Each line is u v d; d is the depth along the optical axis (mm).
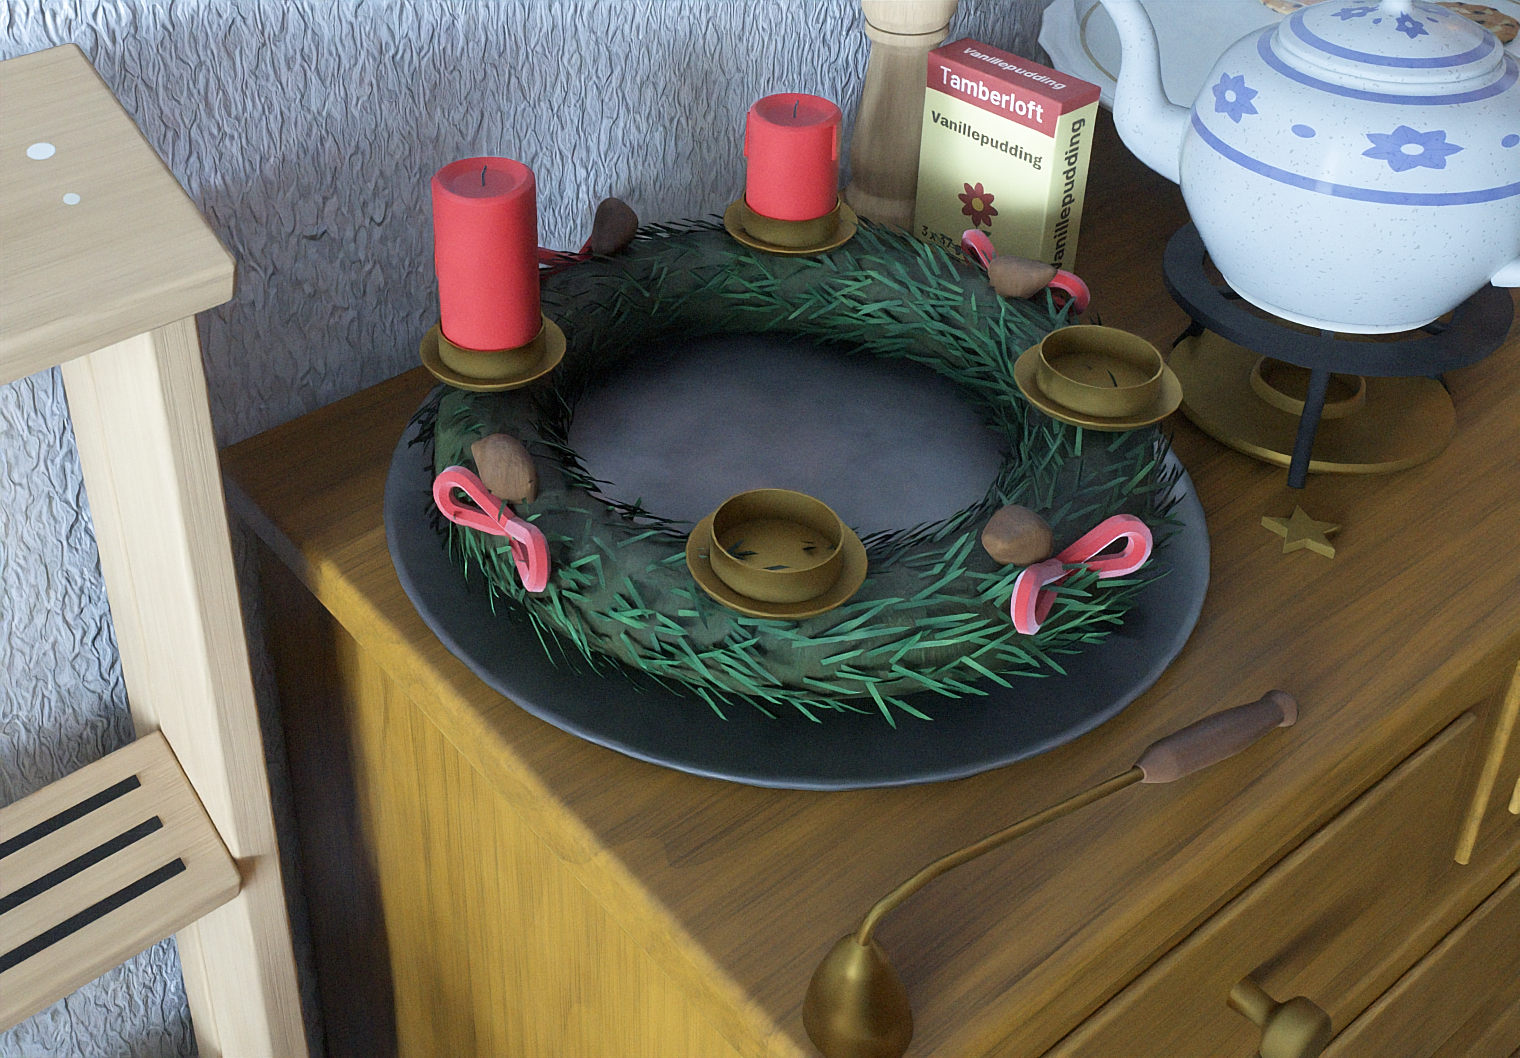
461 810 717
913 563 612
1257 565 695
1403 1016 800
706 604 606
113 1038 939
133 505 699
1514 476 738
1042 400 683
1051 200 845
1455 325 712
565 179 887
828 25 961
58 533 786
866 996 503
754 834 587
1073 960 541
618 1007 647
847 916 557
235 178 767
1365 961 771
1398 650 651
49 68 651
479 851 715
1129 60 775
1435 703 640
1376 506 724
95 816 750
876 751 609
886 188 929
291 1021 812
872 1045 506
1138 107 778
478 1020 783
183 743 757
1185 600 668
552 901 667
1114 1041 591
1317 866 646
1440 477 739
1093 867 570
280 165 778
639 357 837
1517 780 775
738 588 592
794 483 745
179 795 762
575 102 870
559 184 886
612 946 633
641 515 638
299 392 838
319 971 984
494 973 746
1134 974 593
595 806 601
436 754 720
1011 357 741
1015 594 593
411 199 832
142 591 732
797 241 800
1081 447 669
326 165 793
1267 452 738
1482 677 660
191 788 766
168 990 950
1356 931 706
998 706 626
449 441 706
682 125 923
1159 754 574
